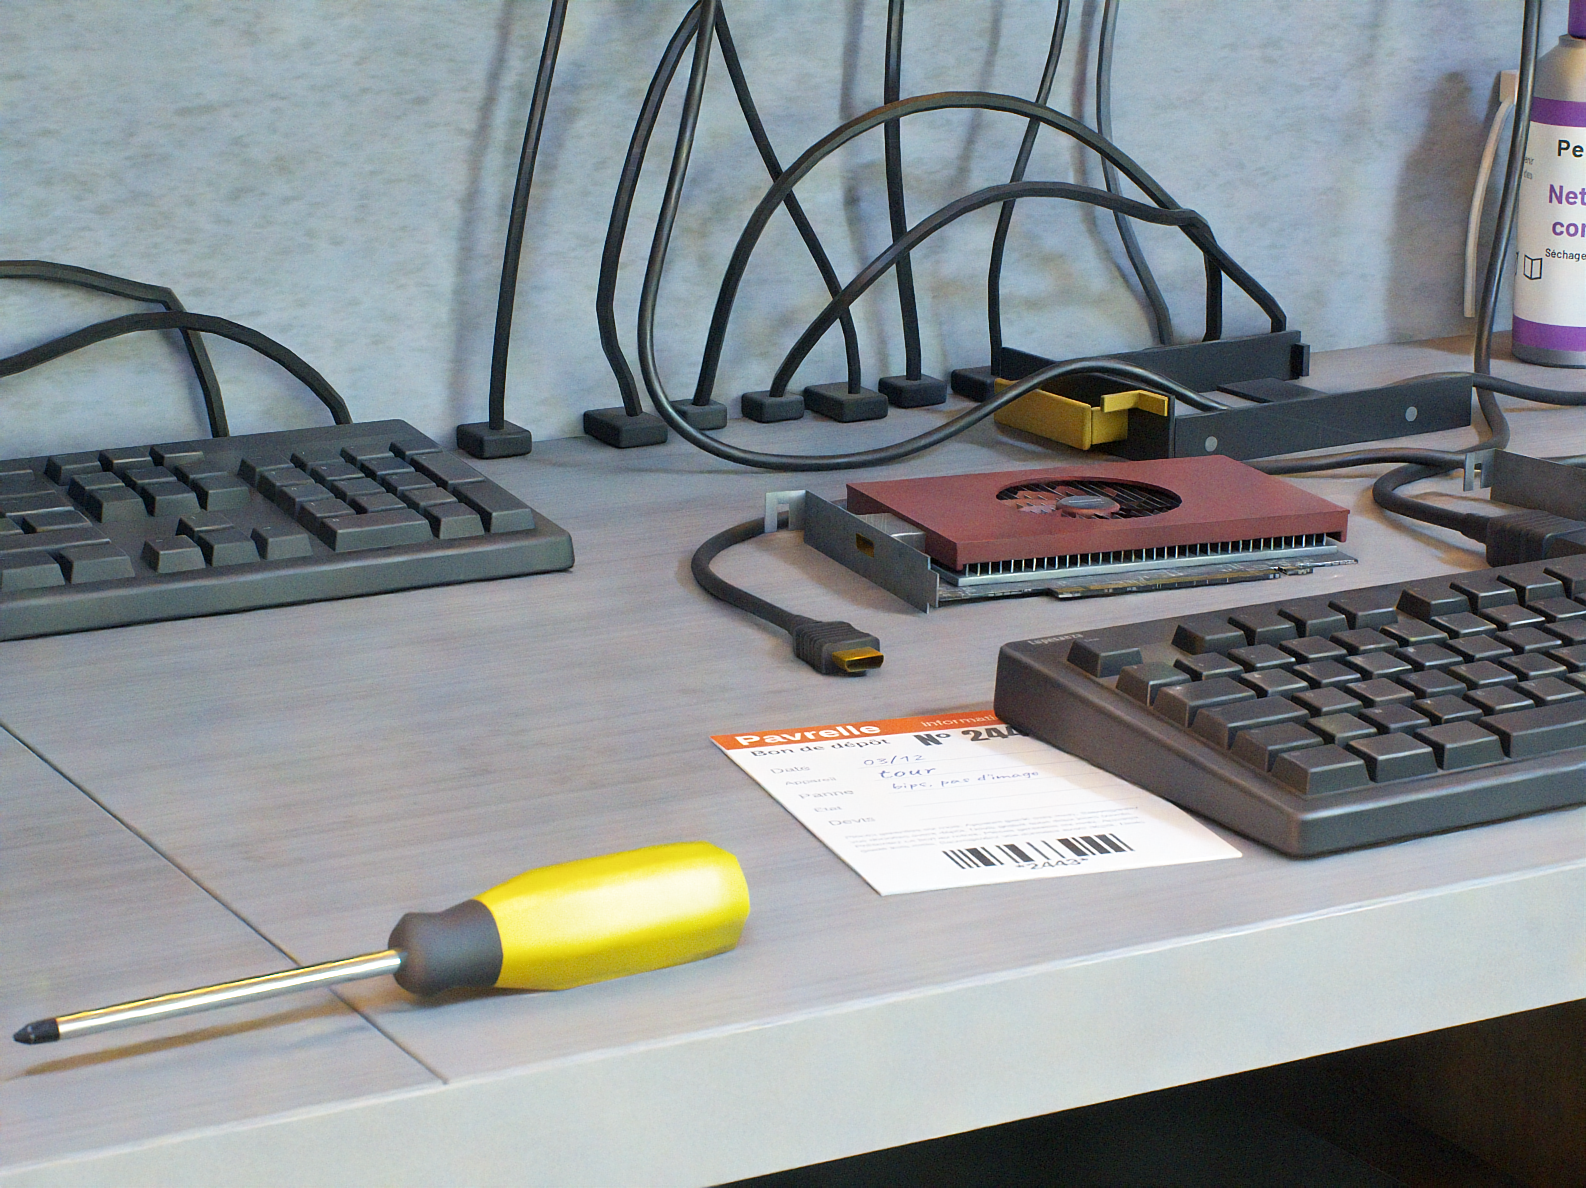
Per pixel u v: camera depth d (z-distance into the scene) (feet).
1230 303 5.691
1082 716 3.841
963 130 5.409
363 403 5.070
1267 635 3.972
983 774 3.814
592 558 4.609
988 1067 3.313
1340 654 3.916
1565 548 4.484
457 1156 3.084
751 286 5.305
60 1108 3.015
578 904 3.241
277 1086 3.059
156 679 4.122
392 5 4.965
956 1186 4.359
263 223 4.948
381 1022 3.190
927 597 4.377
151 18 4.817
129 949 3.349
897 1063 3.267
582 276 5.180
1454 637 3.994
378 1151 3.048
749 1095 3.203
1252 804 3.616
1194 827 3.664
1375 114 5.739
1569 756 3.735
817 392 5.343
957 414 5.356
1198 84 5.578
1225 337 5.701
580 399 5.220
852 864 3.556
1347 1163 4.426
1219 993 3.415
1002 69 5.417
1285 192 5.693
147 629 4.306
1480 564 4.604
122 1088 3.054
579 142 5.133
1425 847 3.623
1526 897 3.561
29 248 4.809
